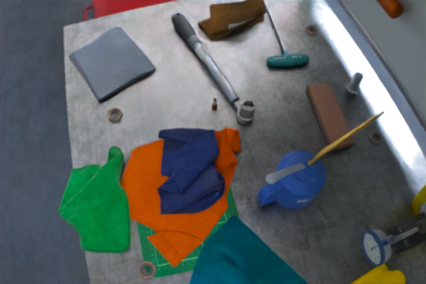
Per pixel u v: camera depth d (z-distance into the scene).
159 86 0.738
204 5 0.867
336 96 0.734
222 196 0.619
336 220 0.602
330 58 0.787
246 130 0.689
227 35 0.814
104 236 0.580
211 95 0.728
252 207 0.614
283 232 0.592
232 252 0.565
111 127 0.688
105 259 0.563
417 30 0.557
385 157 0.664
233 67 0.766
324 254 0.572
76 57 0.773
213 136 0.645
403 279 0.502
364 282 0.528
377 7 0.648
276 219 0.603
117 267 0.558
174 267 0.558
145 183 0.613
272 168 0.650
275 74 0.759
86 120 0.696
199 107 0.713
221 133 0.661
